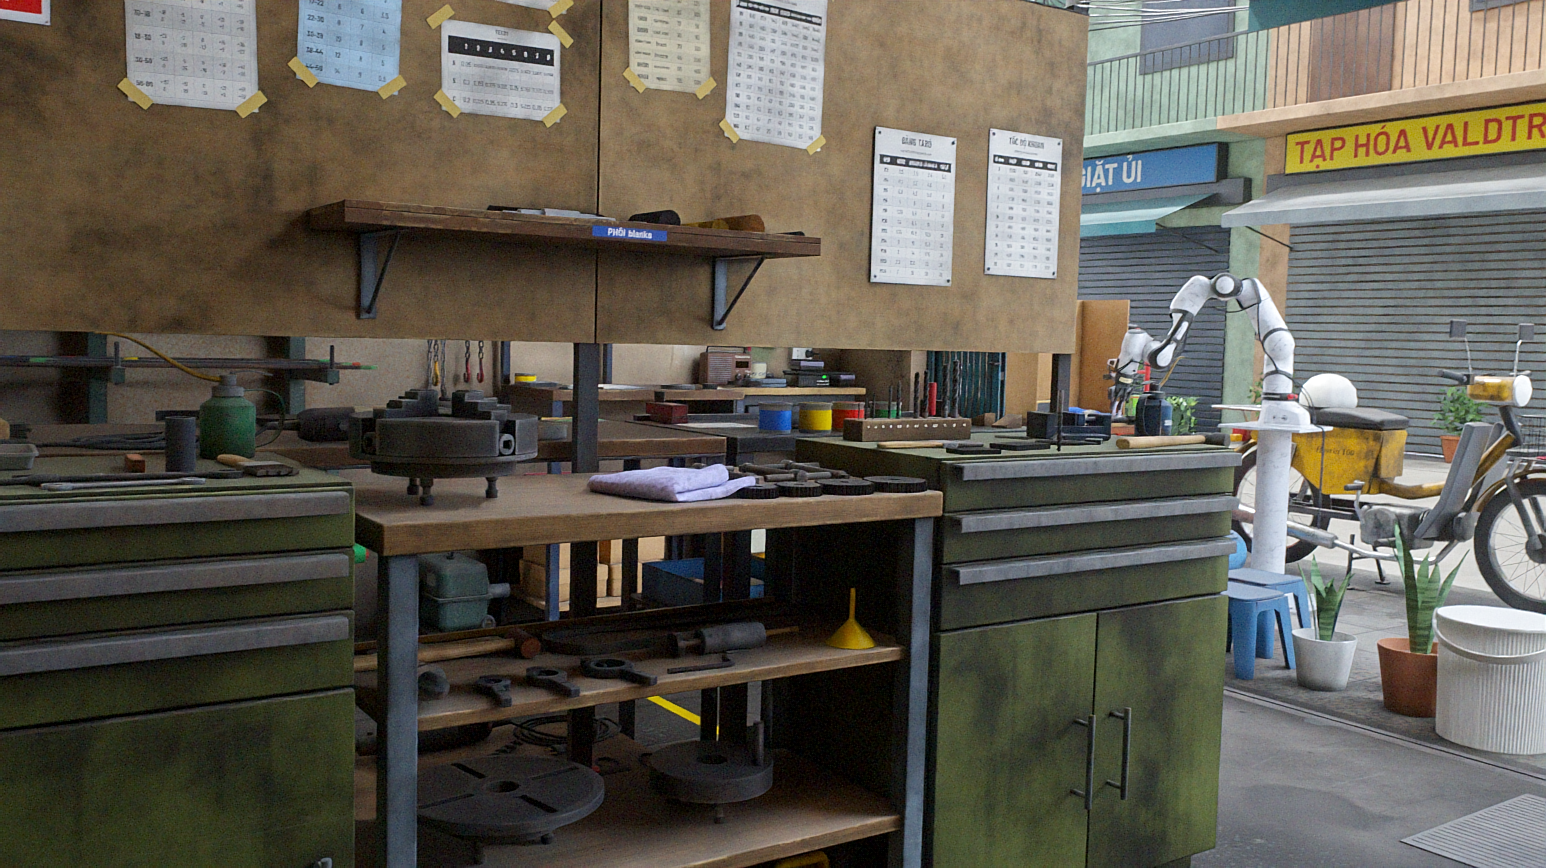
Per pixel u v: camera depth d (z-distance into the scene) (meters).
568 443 2.246
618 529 1.754
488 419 1.741
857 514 1.982
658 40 2.235
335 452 2.024
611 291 2.221
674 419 2.752
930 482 2.134
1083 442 2.454
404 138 2.003
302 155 1.921
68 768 1.411
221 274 1.870
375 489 1.908
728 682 1.896
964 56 2.624
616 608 4.888
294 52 1.904
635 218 2.172
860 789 2.215
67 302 1.764
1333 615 4.009
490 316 2.102
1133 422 2.694
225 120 1.858
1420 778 3.200
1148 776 2.445
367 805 2.310
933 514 2.069
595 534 1.735
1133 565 2.380
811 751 2.425
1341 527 7.798
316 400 4.215
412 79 2.004
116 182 1.786
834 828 2.036
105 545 1.417
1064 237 2.821
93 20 1.757
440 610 4.157
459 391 1.840
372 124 1.975
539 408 4.654
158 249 1.822
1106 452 2.344
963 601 2.149
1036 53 2.735
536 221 1.942
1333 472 5.822
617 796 2.150
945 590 2.125
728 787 2.012
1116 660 2.370
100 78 1.766
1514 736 3.411
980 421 2.957
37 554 1.381
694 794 2.010
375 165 1.982
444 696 1.672
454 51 2.037
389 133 1.990
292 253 1.923
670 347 4.936
